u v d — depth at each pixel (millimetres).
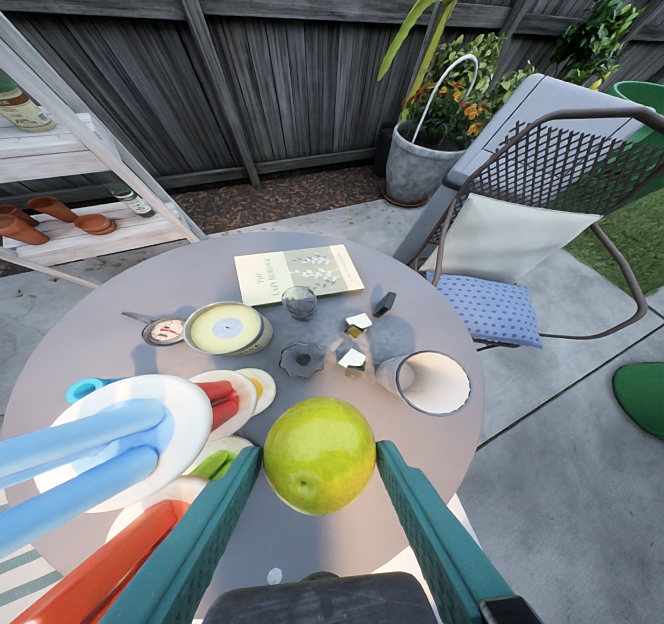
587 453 866
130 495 84
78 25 695
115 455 89
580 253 1451
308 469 80
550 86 465
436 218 769
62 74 771
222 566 180
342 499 80
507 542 713
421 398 211
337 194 1486
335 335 287
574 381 1007
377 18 926
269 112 1120
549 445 866
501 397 938
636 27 1404
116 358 247
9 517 52
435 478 224
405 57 1123
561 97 467
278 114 1144
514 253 552
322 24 899
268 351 268
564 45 1275
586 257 1465
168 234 821
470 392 174
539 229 502
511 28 1123
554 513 763
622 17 1172
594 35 1161
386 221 1402
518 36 1238
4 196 1027
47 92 406
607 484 822
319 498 78
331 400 115
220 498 69
